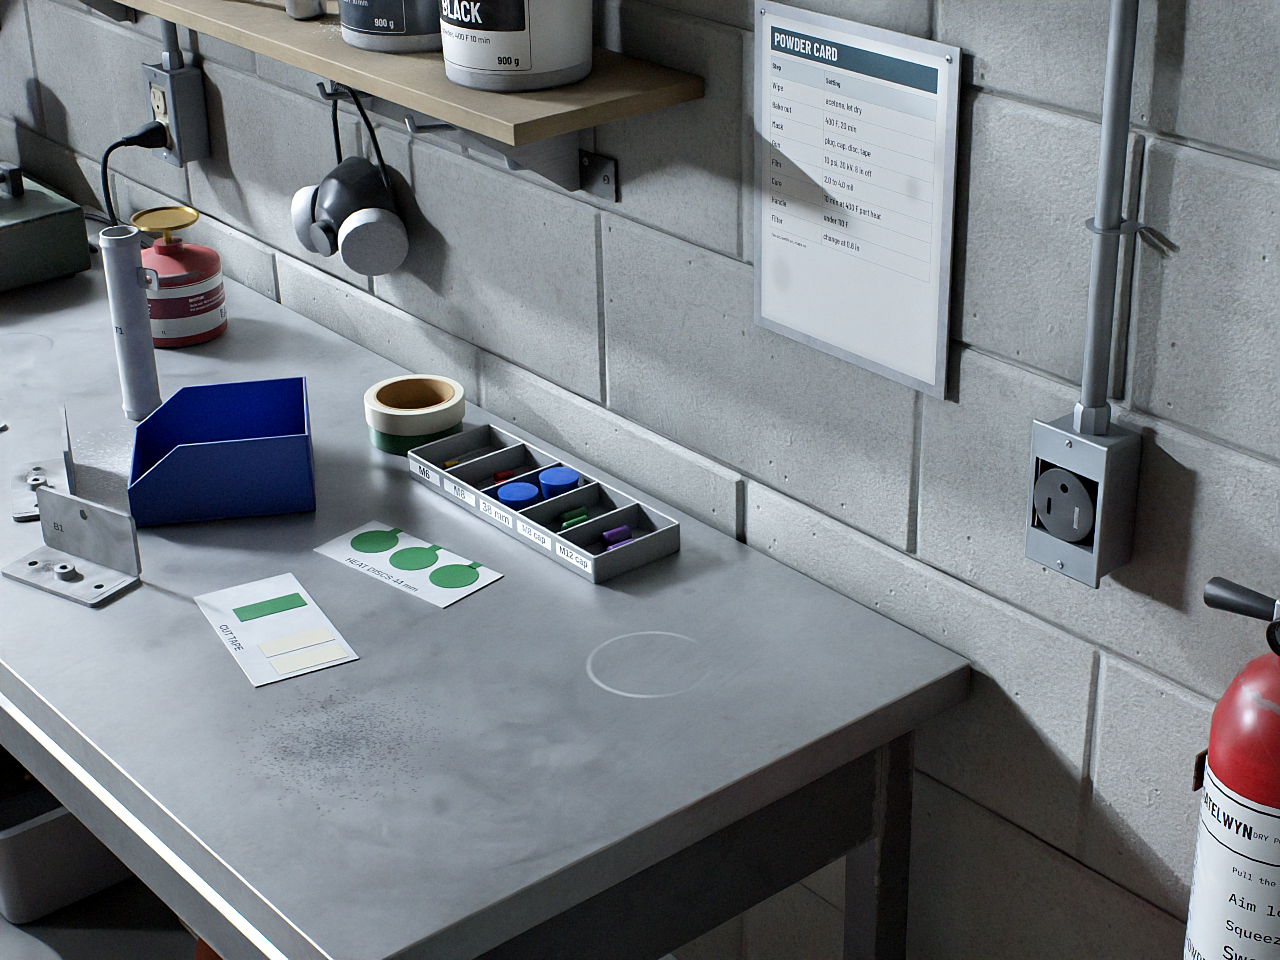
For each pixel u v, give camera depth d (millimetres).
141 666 1748
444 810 1554
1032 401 1594
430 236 2192
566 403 2086
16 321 2452
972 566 1699
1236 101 1372
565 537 1892
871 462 1757
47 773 1849
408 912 1447
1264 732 1365
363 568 1890
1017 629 1683
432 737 1642
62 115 2821
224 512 1979
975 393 1639
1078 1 1447
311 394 2243
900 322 1667
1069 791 1692
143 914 2578
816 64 1654
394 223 2169
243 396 2079
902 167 1614
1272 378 1415
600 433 2056
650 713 1666
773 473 1864
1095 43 1447
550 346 2078
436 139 2128
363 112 2157
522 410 2153
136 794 1600
